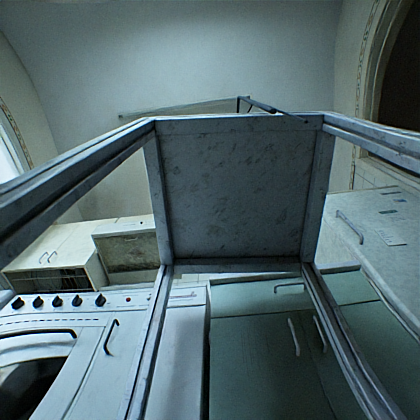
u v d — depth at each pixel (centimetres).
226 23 198.1
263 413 53.9
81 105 229.0
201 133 64.9
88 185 28.6
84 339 78.7
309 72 213.4
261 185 71.0
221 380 62.1
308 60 209.1
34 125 217.0
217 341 72.9
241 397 57.5
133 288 174.3
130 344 75.6
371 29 158.0
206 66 213.7
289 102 225.5
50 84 220.4
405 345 63.5
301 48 205.0
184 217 76.1
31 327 86.1
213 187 71.5
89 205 276.2
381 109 224.9
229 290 90.7
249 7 192.8
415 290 75.8
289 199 72.7
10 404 92.9
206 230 78.0
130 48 207.4
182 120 59.9
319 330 67.4
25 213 18.6
